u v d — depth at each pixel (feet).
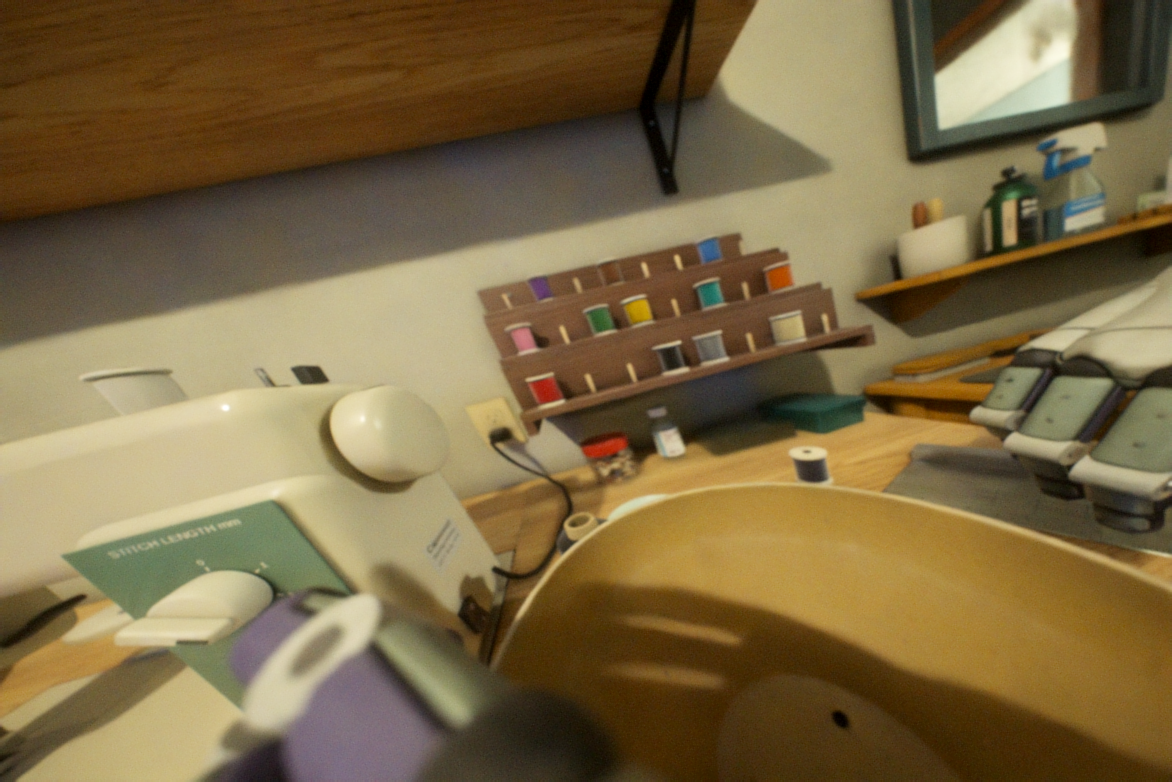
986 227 1.643
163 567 0.421
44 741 0.741
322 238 1.353
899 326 1.877
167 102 0.931
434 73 1.038
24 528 0.418
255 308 1.378
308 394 0.532
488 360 1.576
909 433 1.191
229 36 0.819
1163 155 1.863
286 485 0.446
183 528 0.413
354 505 0.509
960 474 0.871
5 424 1.346
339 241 1.365
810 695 0.448
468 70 1.056
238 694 0.483
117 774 0.611
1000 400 0.445
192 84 0.902
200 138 1.059
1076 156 1.541
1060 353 0.400
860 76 1.514
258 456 0.444
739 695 0.469
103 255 1.260
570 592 0.442
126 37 0.773
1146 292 0.389
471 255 1.453
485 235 1.442
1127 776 0.254
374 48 0.926
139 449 0.416
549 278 1.484
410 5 0.848
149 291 1.309
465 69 1.050
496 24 0.943
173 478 0.430
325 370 1.478
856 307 1.806
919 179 1.679
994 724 0.333
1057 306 2.013
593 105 1.328
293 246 1.345
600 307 1.190
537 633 0.372
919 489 0.852
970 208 1.762
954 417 1.605
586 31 1.026
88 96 0.870
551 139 1.390
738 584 0.542
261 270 1.349
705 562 0.556
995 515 0.700
